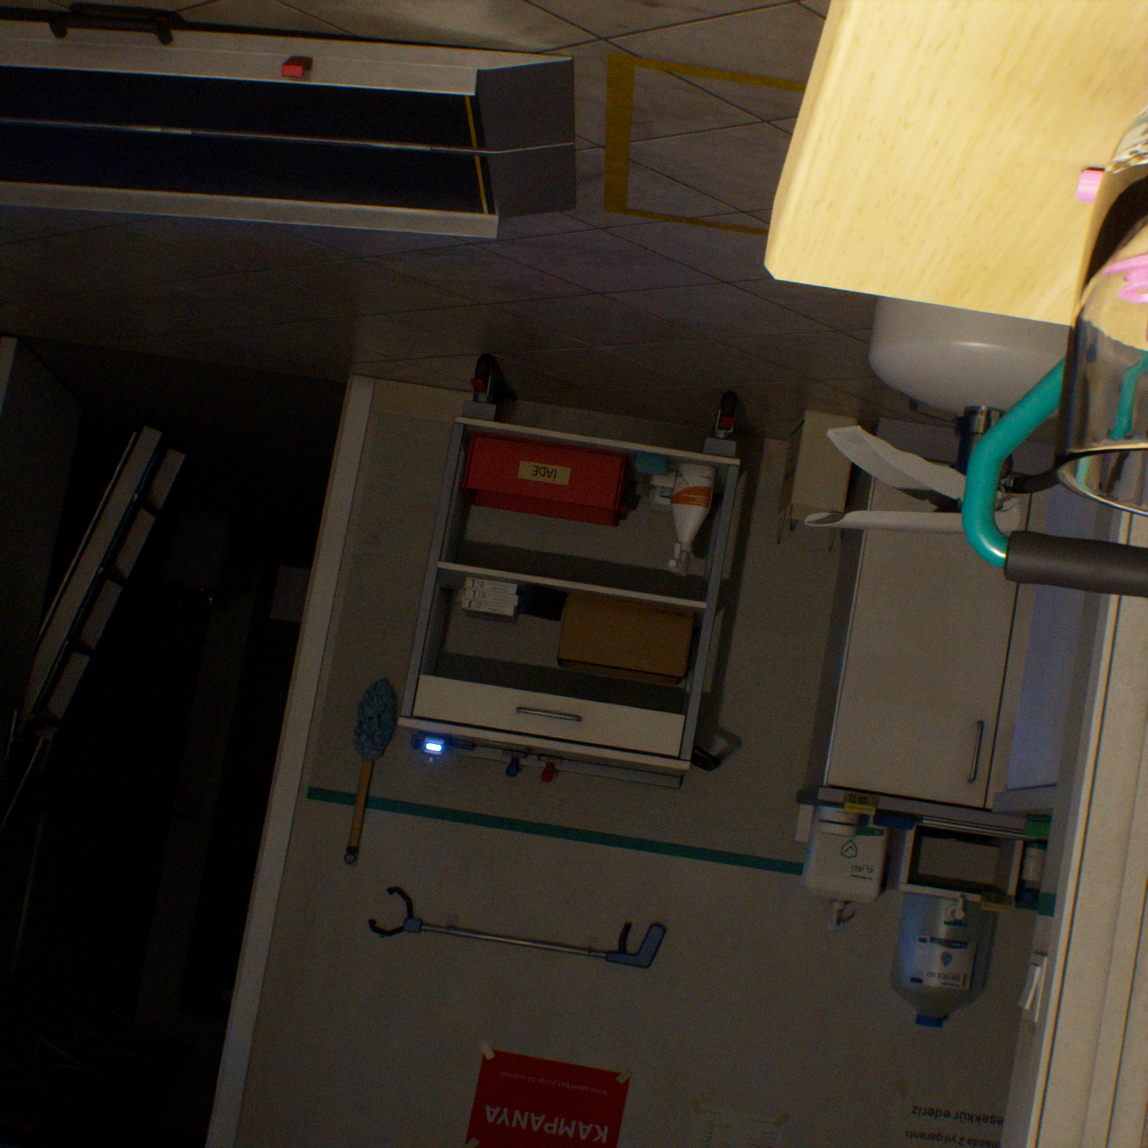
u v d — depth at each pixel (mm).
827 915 5156
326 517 5256
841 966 5141
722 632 5237
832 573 5255
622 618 4835
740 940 5148
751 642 5234
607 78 2958
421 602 4752
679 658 4824
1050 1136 2572
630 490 5214
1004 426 1457
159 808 9364
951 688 4722
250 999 5114
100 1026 8868
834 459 4892
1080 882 2610
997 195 552
